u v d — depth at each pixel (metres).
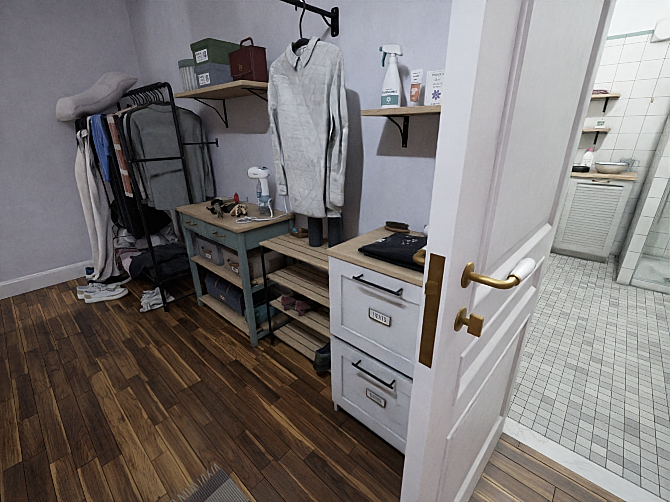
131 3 2.648
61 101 2.331
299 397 1.578
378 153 1.410
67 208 2.757
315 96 1.293
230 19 1.839
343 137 1.247
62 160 2.656
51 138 2.573
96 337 2.068
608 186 2.844
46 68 2.457
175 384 1.672
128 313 2.336
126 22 2.755
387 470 1.235
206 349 1.937
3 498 1.161
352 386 1.330
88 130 2.268
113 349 1.950
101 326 2.185
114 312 2.353
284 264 2.054
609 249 2.957
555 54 0.527
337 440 1.357
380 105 1.336
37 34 2.379
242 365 1.800
